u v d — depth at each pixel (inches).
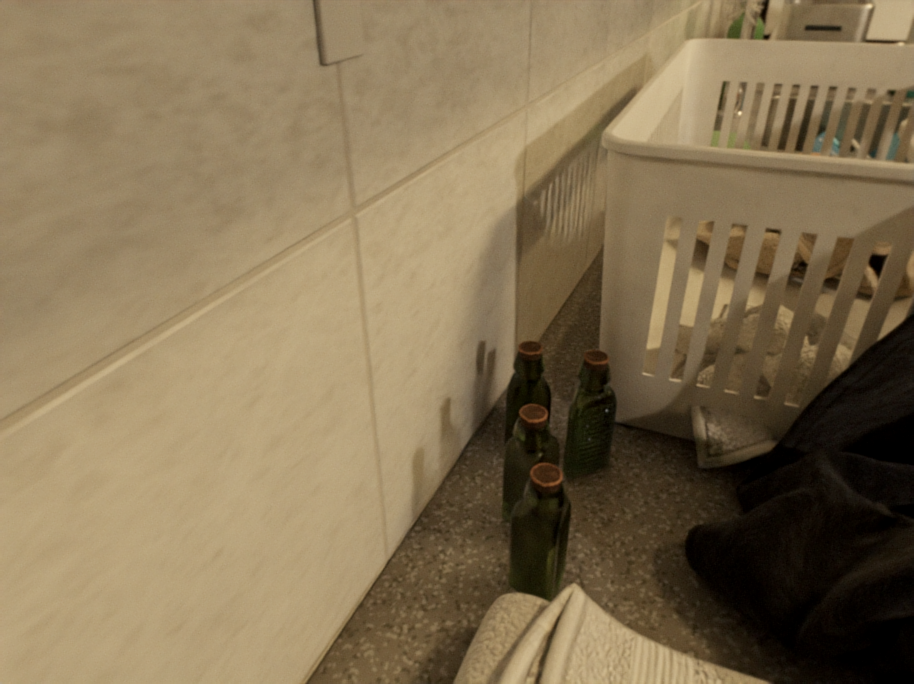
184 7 6.58
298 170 8.74
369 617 13.11
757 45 26.47
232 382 8.44
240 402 8.66
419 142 11.62
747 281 14.50
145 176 6.58
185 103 6.84
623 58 24.79
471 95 13.18
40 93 5.48
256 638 10.21
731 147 36.14
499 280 17.15
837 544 13.00
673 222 30.46
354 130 9.73
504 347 18.79
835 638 10.98
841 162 12.42
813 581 12.44
